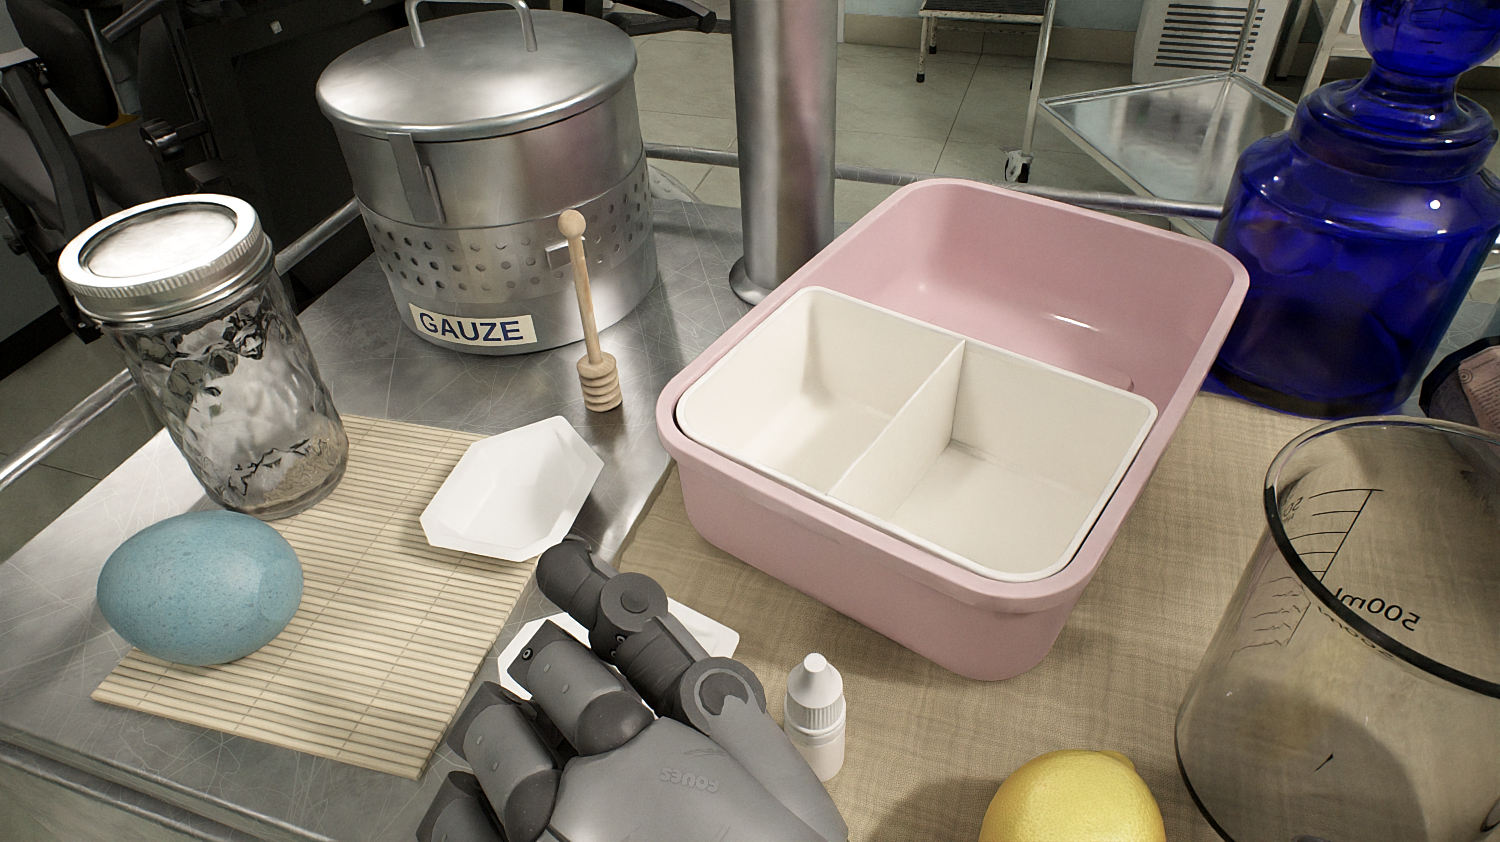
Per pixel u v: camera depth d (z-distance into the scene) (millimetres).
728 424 410
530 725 237
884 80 3001
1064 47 3045
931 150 2603
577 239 419
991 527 392
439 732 340
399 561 404
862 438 438
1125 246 462
